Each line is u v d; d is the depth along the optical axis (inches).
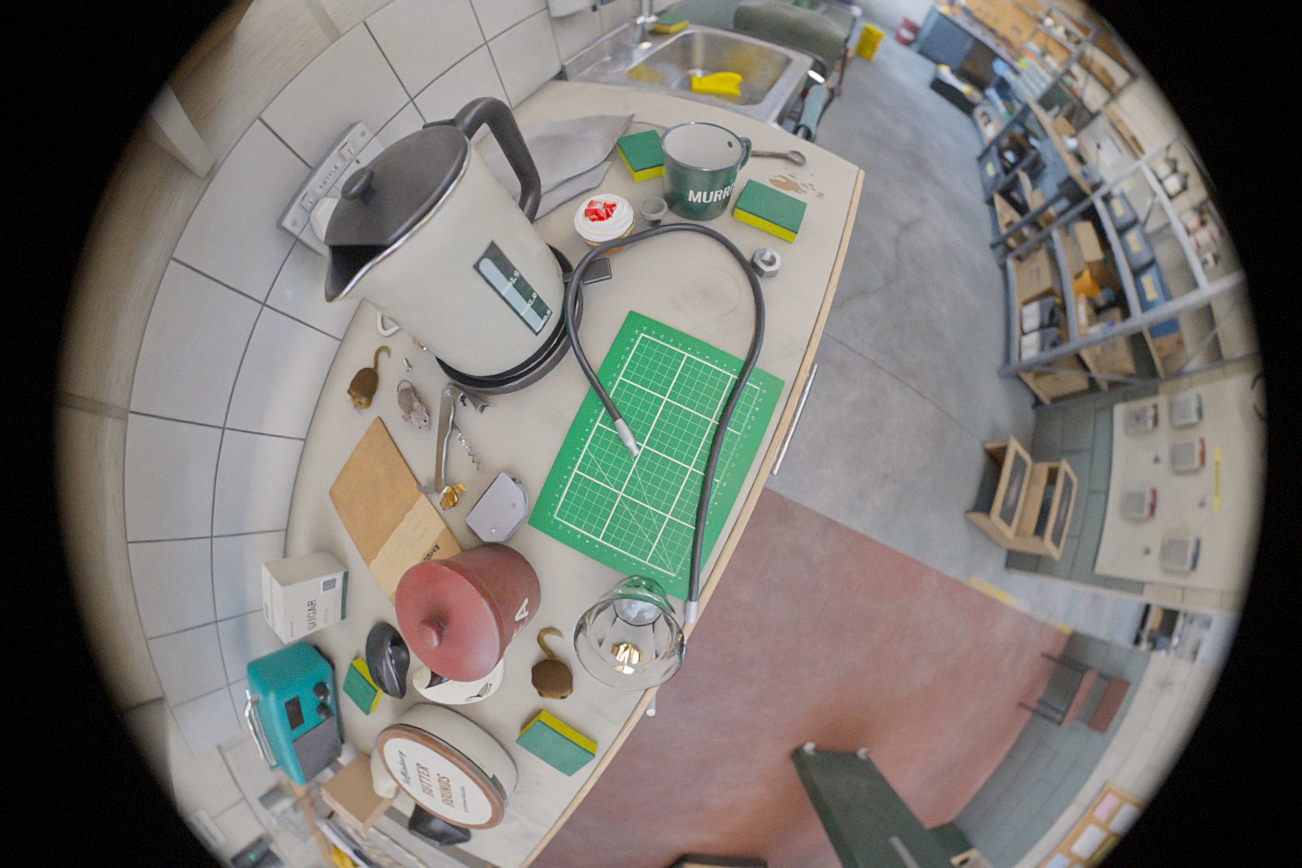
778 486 48.13
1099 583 20.90
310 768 6.71
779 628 46.01
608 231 12.47
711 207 13.16
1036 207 34.06
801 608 46.29
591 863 39.13
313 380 12.62
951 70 64.04
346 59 4.06
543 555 12.79
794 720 44.13
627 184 14.45
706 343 13.45
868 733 43.24
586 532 12.75
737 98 22.72
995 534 43.95
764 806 41.66
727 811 41.68
